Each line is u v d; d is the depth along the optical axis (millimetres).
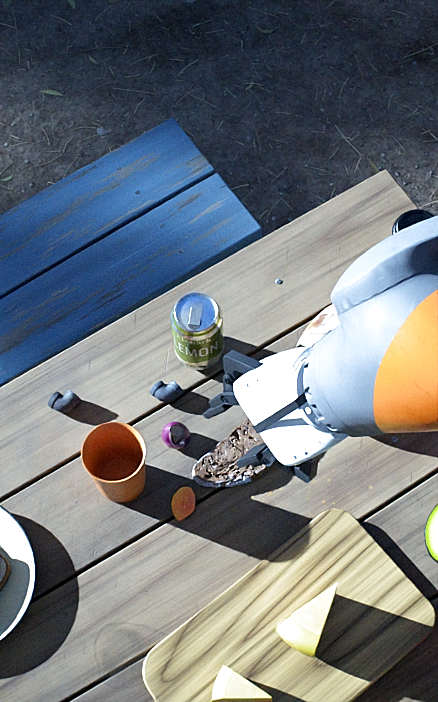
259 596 1536
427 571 1562
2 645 1532
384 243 1034
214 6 2931
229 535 1590
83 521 1602
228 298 1736
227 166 2731
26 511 1609
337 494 1610
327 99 2804
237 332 1714
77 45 2889
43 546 1588
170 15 2922
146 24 2911
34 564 1555
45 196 2176
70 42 2894
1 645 1532
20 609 1534
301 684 1486
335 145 2749
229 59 2859
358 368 1028
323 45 2873
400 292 1005
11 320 2072
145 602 1554
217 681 1457
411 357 989
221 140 2761
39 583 1567
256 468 1615
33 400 1677
